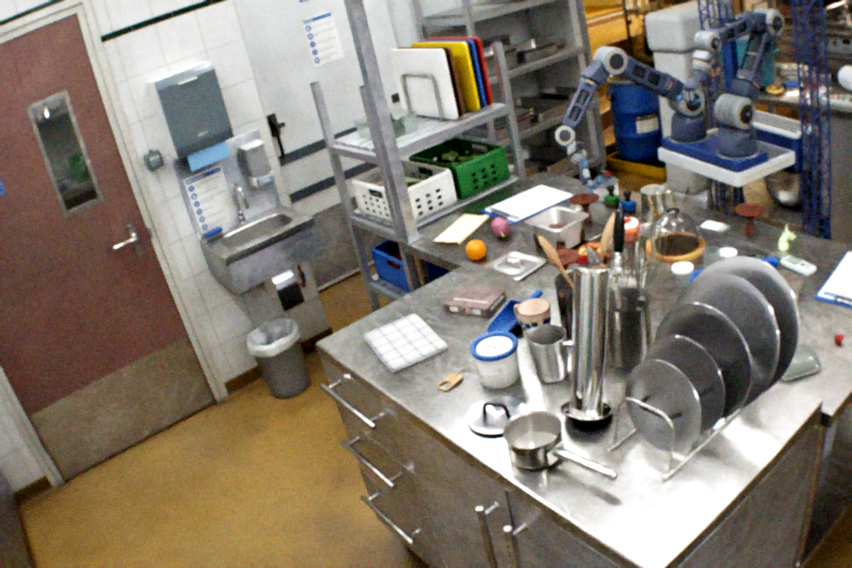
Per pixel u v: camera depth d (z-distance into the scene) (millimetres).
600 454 1461
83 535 2866
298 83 4121
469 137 4675
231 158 3362
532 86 5255
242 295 3599
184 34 3077
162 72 3068
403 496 2099
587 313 1487
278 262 3251
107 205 3081
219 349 3596
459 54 2937
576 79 5016
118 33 2897
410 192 2938
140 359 3356
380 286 3344
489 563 1613
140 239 3215
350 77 4304
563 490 1394
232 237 3371
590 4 9202
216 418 3533
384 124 2592
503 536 1614
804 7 2129
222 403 3649
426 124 3024
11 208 2815
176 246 3330
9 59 2636
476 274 2319
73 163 5029
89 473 3292
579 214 2449
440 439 1661
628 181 5131
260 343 3569
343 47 4222
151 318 3342
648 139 5072
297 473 3026
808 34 2249
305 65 4114
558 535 1384
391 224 3044
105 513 2988
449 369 1872
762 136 2560
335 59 4210
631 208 2576
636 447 1452
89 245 3076
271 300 3701
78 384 3193
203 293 3471
